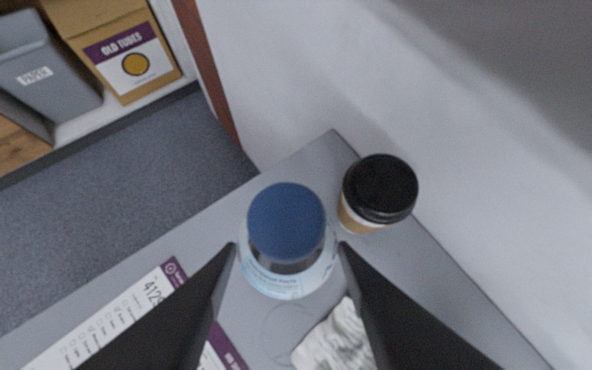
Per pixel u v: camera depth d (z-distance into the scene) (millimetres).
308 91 379
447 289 298
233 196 332
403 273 303
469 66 178
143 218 1092
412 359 83
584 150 151
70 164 1172
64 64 932
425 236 319
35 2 1168
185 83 1212
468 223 261
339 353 264
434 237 323
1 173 1002
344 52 271
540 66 147
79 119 1114
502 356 275
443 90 203
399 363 82
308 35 306
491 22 154
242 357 269
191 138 1236
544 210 190
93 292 288
